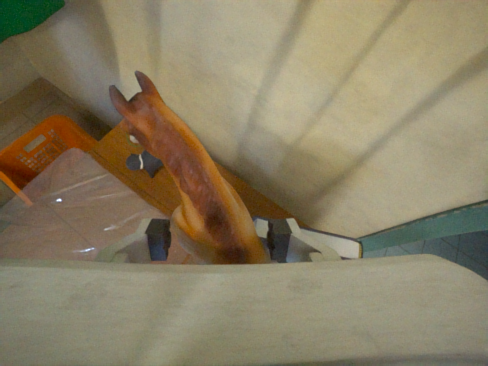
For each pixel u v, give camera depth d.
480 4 0.174
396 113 0.275
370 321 0.062
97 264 0.082
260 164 0.560
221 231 0.101
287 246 0.123
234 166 0.644
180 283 0.076
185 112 0.577
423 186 0.329
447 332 0.059
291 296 0.071
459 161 0.269
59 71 0.904
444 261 0.085
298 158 0.462
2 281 0.071
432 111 0.247
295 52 0.297
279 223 0.128
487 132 0.231
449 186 0.302
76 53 0.679
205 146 0.654
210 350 0.055
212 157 0.680
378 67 0.249
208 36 0.357
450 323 0.061
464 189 0.292
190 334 0.059
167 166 0.090
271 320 0.064
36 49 0.867
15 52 0.975
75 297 0.067
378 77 0.257
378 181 0.378
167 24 0.384
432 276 0.077
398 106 0.268
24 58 1.016
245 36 0.321
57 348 0.053
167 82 0.522
